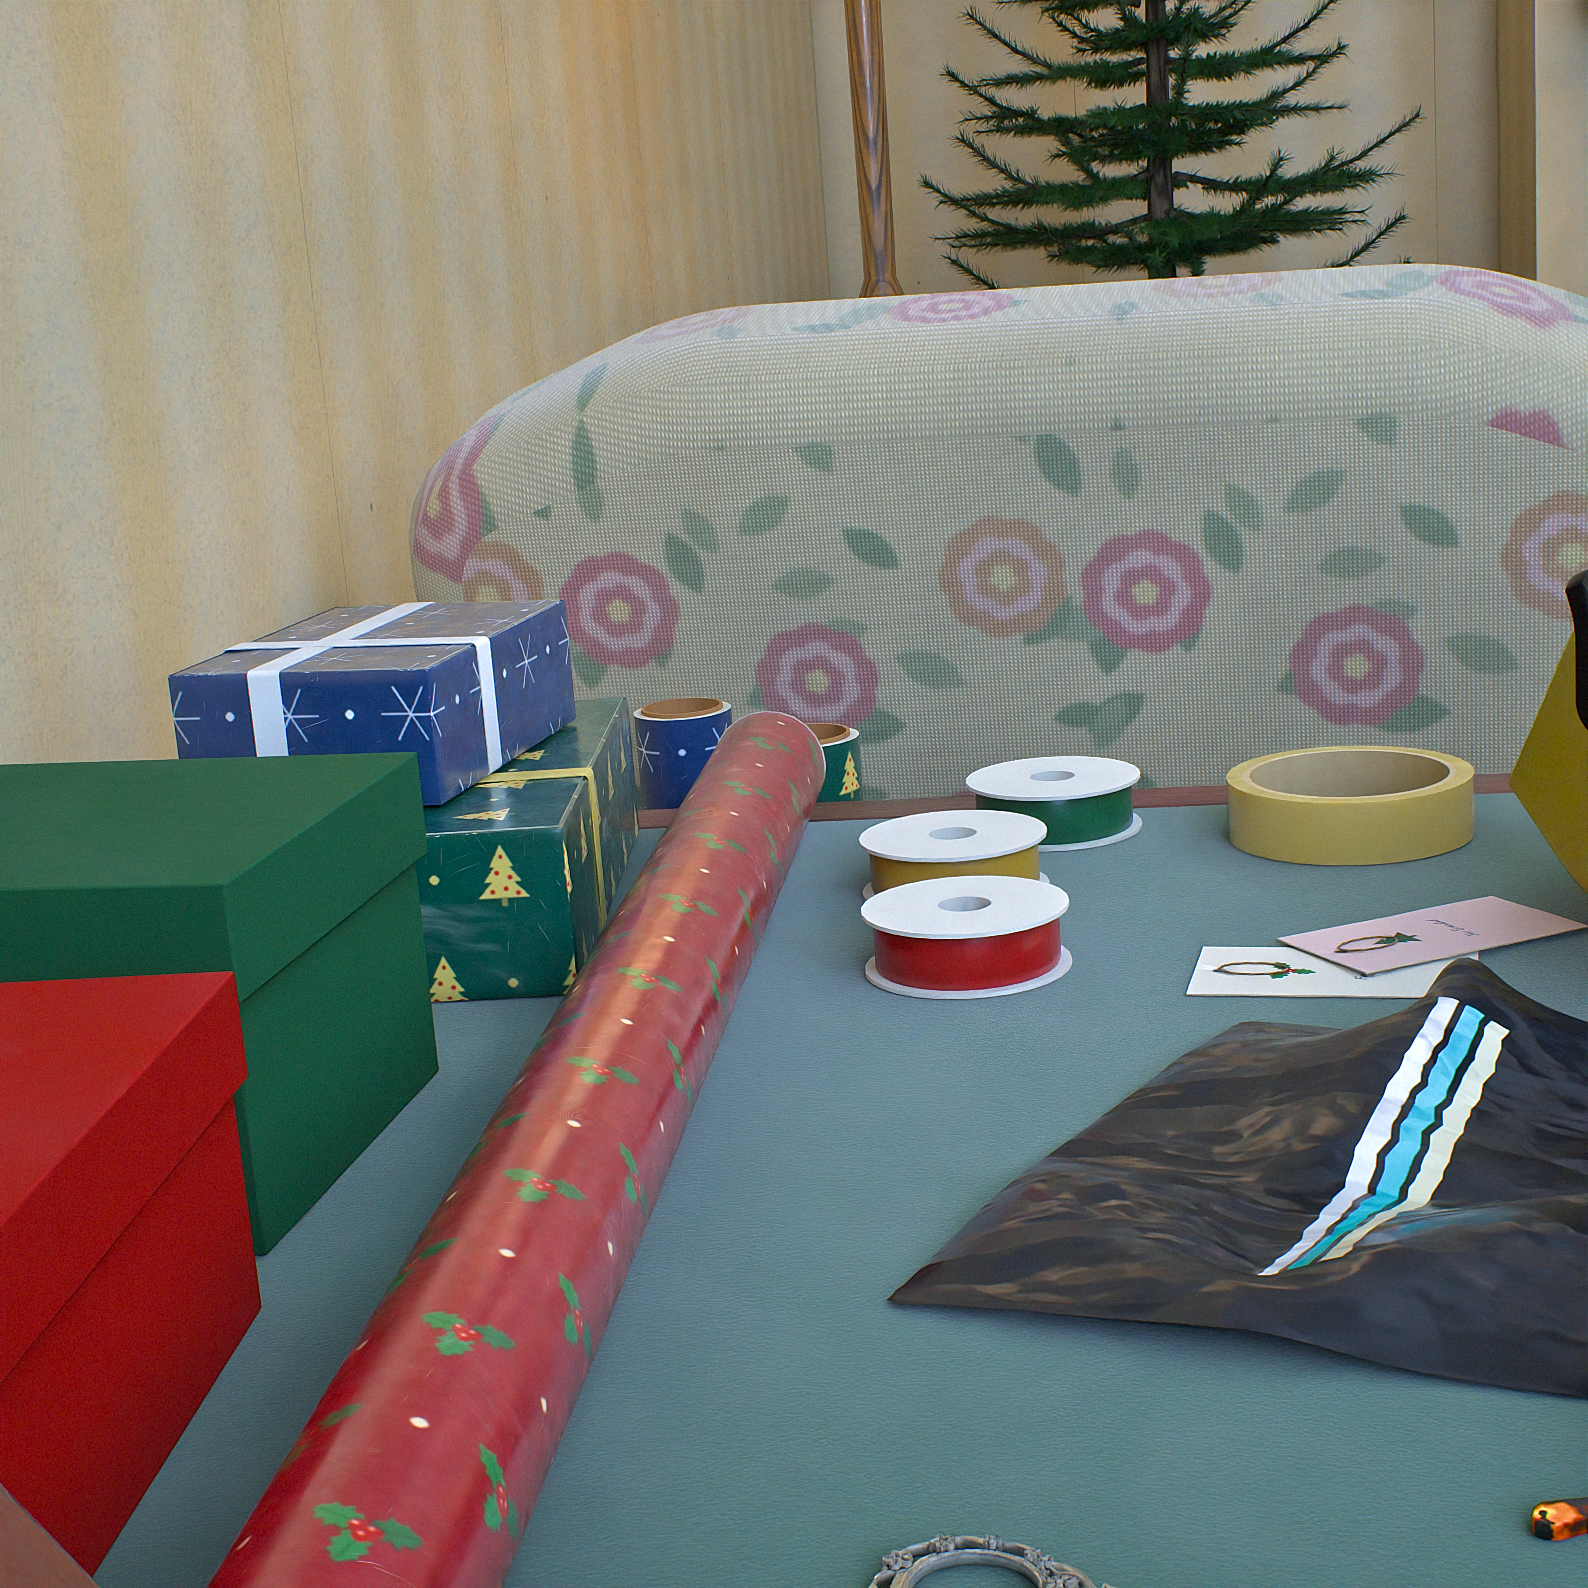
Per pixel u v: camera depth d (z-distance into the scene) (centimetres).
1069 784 101.5
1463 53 378.1
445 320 171.9
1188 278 129.3
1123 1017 80.5
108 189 115.6
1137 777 101.9
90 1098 53.5
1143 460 122.7
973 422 124.0
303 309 142.3
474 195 181.1
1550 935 84.9
